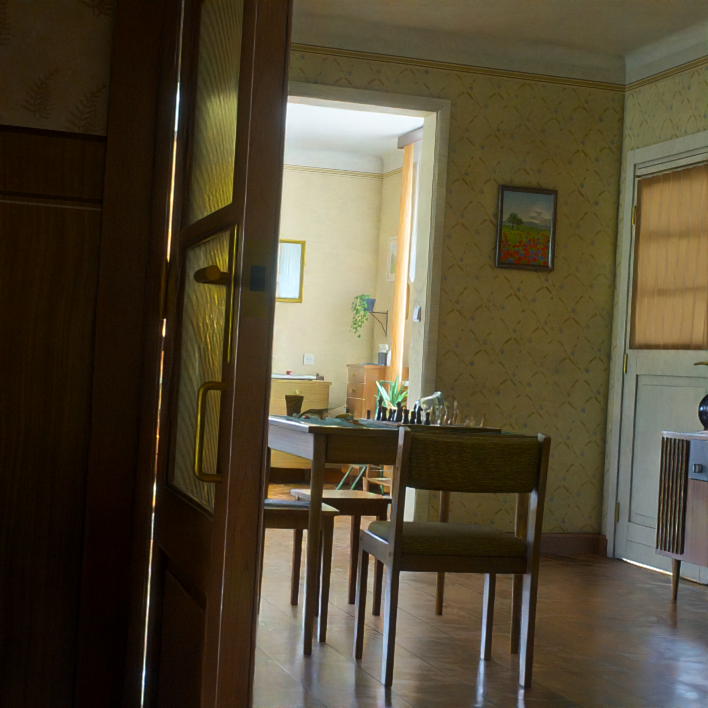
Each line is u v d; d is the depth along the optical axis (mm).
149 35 2459
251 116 1808
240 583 1806
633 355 7581
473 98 7590
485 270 7615
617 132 7843
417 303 7639
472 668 4547
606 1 6715
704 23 6998
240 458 1805
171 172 2533
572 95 7761
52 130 2426
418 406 4918
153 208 2476
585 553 7774
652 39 7397
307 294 11748
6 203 2404
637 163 7648
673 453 6234
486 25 7303
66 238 2433
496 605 5839
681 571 6984
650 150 7514
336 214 11818
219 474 1846
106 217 2431
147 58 2458
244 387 1806
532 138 7692
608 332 7832
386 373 10911
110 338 2435
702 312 6913
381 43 7437
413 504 7513
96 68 2447
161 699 2295
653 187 7421
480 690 4234
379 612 5437
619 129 7846
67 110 2433
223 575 1800
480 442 4206
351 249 11858
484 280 7614
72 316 2437
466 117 7579
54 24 2426
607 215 7827
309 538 4614
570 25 7204
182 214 2387
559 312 7744
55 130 2427
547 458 4278
